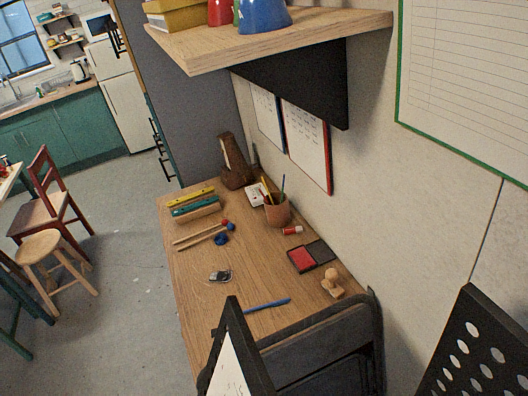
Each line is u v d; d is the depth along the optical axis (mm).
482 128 312
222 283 889
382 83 456
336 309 680
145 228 2490
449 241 445
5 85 3005
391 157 503
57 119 3135
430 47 333
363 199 638
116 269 2167
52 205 2129
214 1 493
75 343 1722
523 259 334
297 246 933
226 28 465
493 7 248
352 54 494
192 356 727
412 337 651
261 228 1047
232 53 335
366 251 713
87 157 3463
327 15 412
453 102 334
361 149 577
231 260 954
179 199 1185
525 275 337
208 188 1213
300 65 488
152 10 618
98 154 3557
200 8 555
